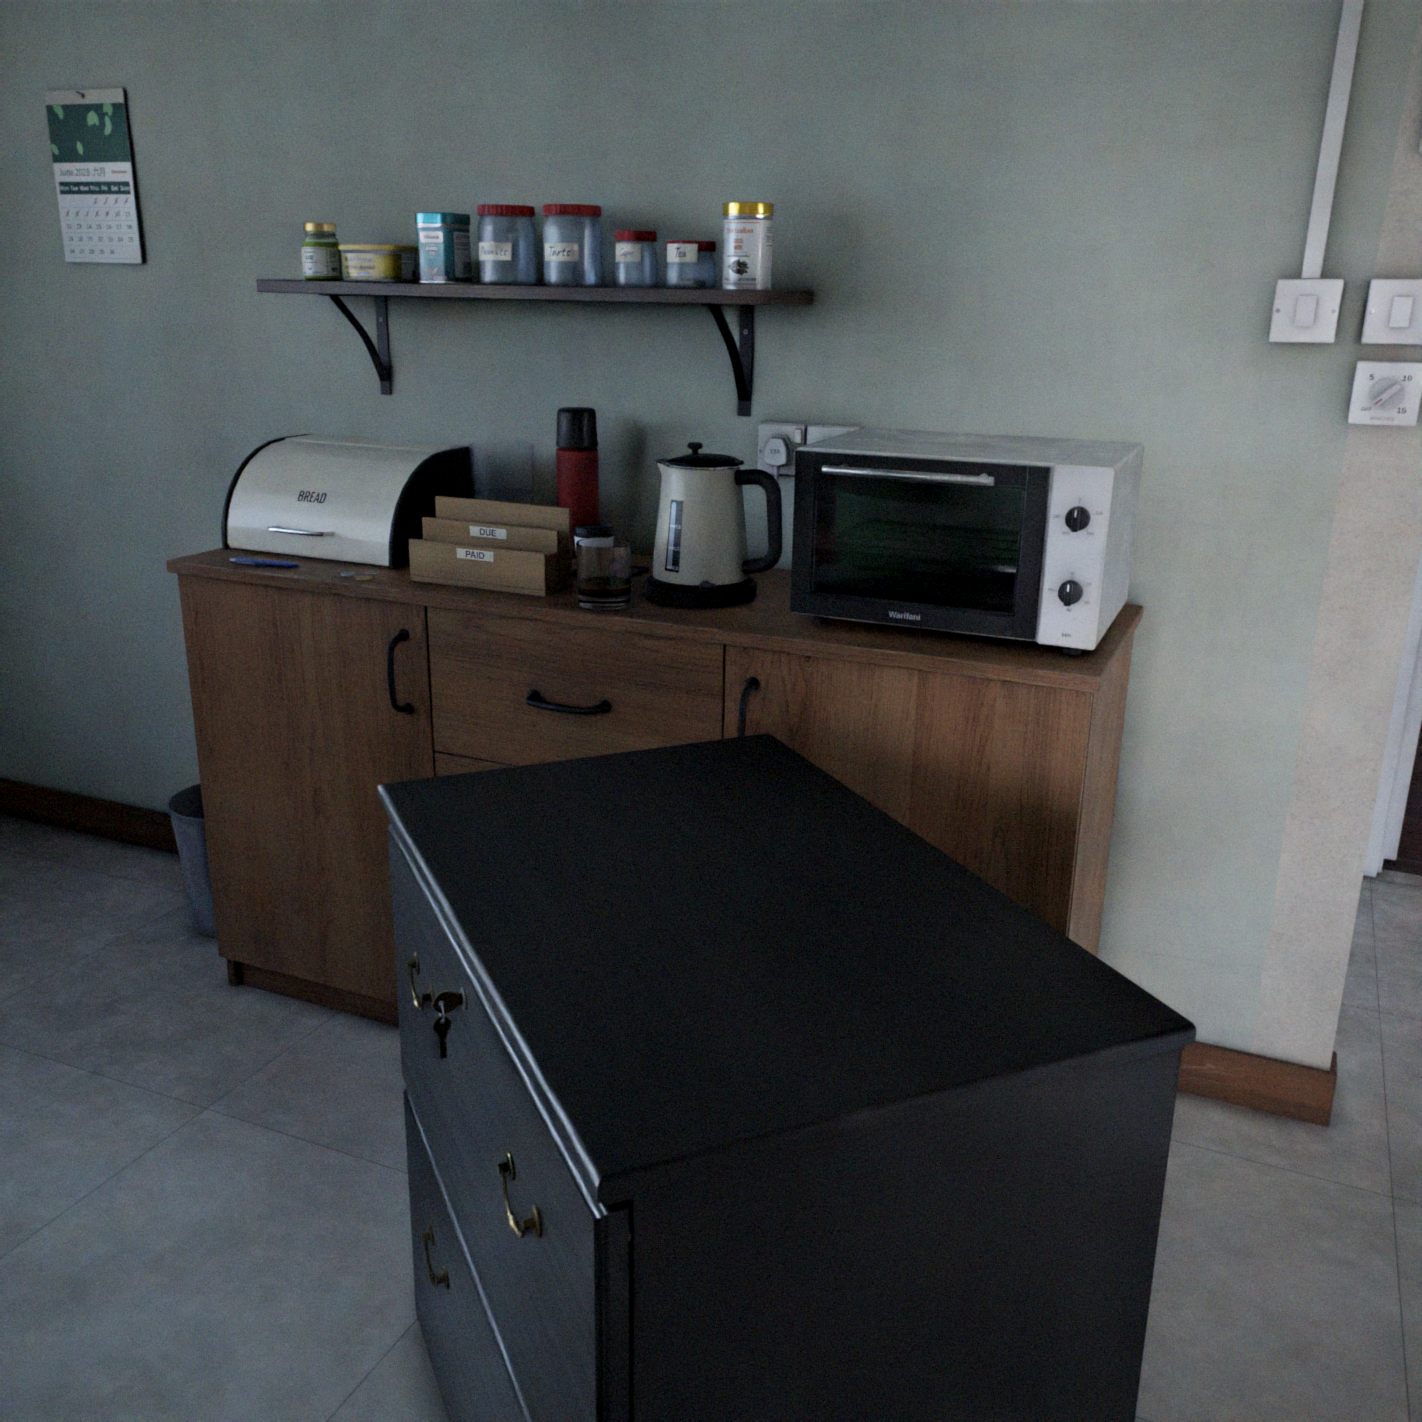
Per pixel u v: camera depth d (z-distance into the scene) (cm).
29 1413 164.3
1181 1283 187.6
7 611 322.1
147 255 275.7
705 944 119.2
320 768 233.8
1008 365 211.5
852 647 185.4
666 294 210.5
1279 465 199.6
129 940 278.7
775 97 215.1
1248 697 210.3
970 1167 103.3
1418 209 184.1
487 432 254.0
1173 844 221.5
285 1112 222.3
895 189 211.3
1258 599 205.8
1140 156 196.1
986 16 199.4
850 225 215.7
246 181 260.9
